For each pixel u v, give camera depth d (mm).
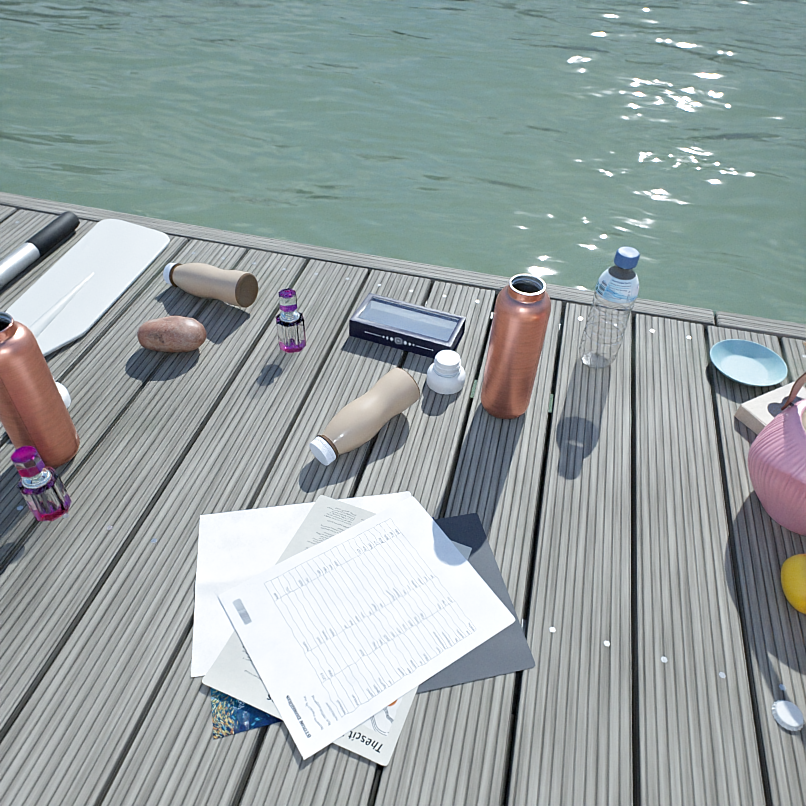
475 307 1244
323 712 718
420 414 1042
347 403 1052
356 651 766
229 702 724
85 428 996
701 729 724
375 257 1350
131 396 1048
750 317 1251
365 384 1085
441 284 1293
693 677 763
